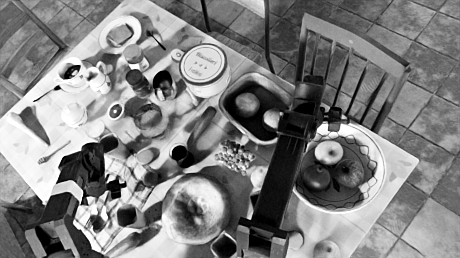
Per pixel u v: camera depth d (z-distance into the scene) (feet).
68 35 8.693
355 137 3.428
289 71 6.988
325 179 3.244
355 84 6.582
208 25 5.841
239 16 7.814
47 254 2.385
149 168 3.932
